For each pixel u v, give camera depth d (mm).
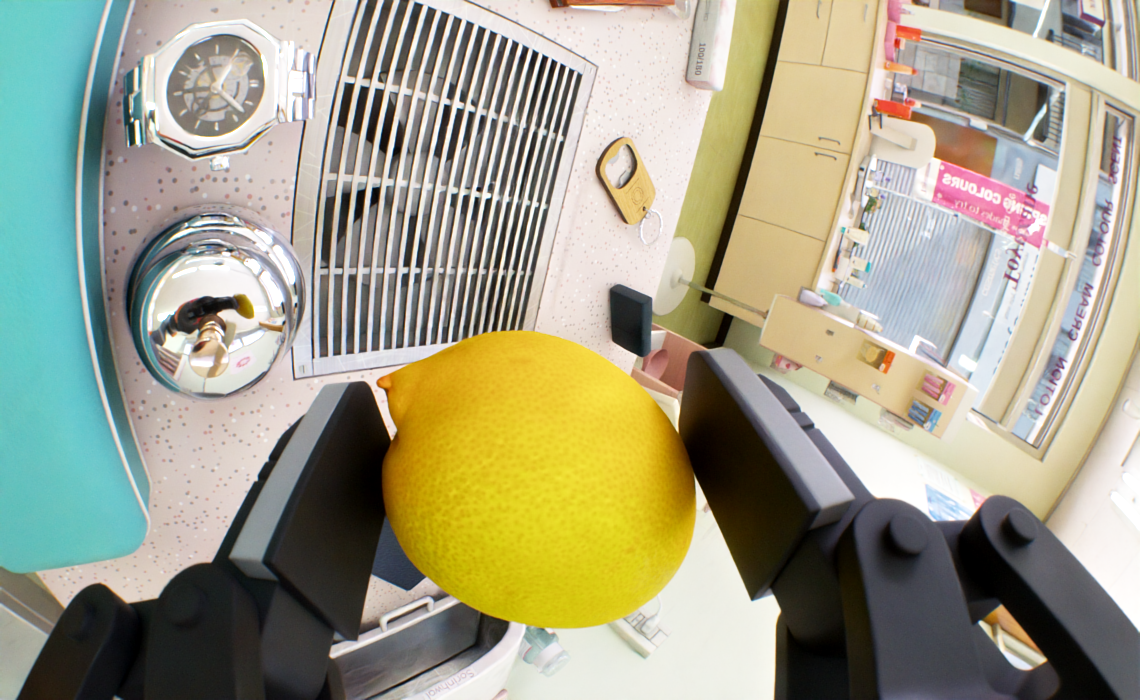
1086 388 950
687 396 70
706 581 730
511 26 158
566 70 194
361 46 162
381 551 249
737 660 555
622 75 221
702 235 1859
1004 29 844
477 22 146
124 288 89
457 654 397
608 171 255
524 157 207
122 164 74
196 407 133
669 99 261
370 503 57
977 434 1448
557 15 170
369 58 169
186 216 98
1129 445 618
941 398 944
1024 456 1236
